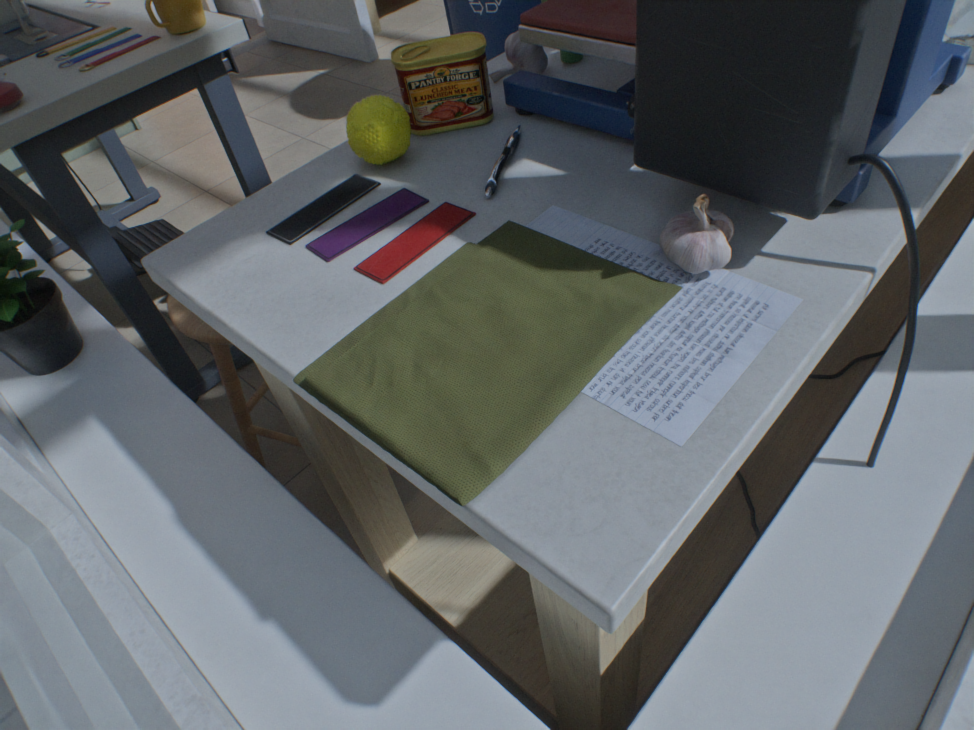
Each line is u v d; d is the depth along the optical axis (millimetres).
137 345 1826
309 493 1402
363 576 592
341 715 511
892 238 515
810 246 521
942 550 539
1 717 1142
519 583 971
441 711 504
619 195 604
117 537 654
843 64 395
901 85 547
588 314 491
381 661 536
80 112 1138
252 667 546
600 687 589
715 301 490
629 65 798
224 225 656
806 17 393
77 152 2749
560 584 362
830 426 1091
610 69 796
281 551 620
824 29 390
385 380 470
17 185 1633
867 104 448
